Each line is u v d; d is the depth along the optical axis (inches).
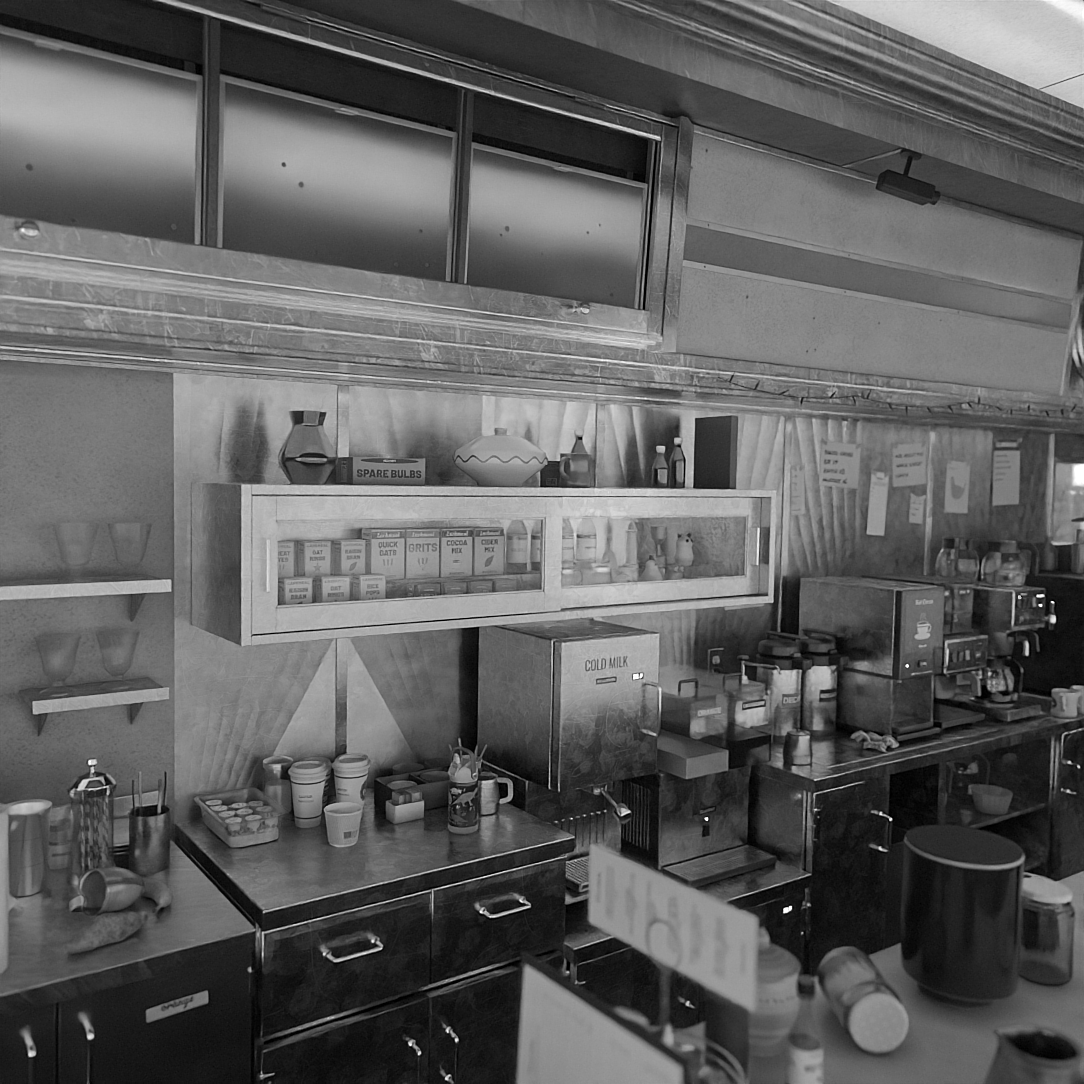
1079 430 179.38
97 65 74.55
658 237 105.01
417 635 114.47
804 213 119.18
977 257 139.52
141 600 93.29
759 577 127.41
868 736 132.58
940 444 169.30
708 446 131.83
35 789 92.79
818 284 122.28
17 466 90.40
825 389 124.41
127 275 76.38
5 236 71.61
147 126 76.98
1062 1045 51.21
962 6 94.82
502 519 103.25
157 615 98.01
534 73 95.01
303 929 82.83
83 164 74.87
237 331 82.56
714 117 105.67
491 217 94.85
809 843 119.77
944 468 170.33
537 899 96.31
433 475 114.47
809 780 118.75
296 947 82.51
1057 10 95.76
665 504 117.72
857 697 139.25
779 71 86.41
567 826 112.51
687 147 106.23
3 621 90.48
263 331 83.81
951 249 136.00
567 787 104.78
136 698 90.77
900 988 66.80
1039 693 169.95
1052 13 96.34
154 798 98.41
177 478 98.33
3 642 90.58
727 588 124.37
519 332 98.41
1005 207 138.50
